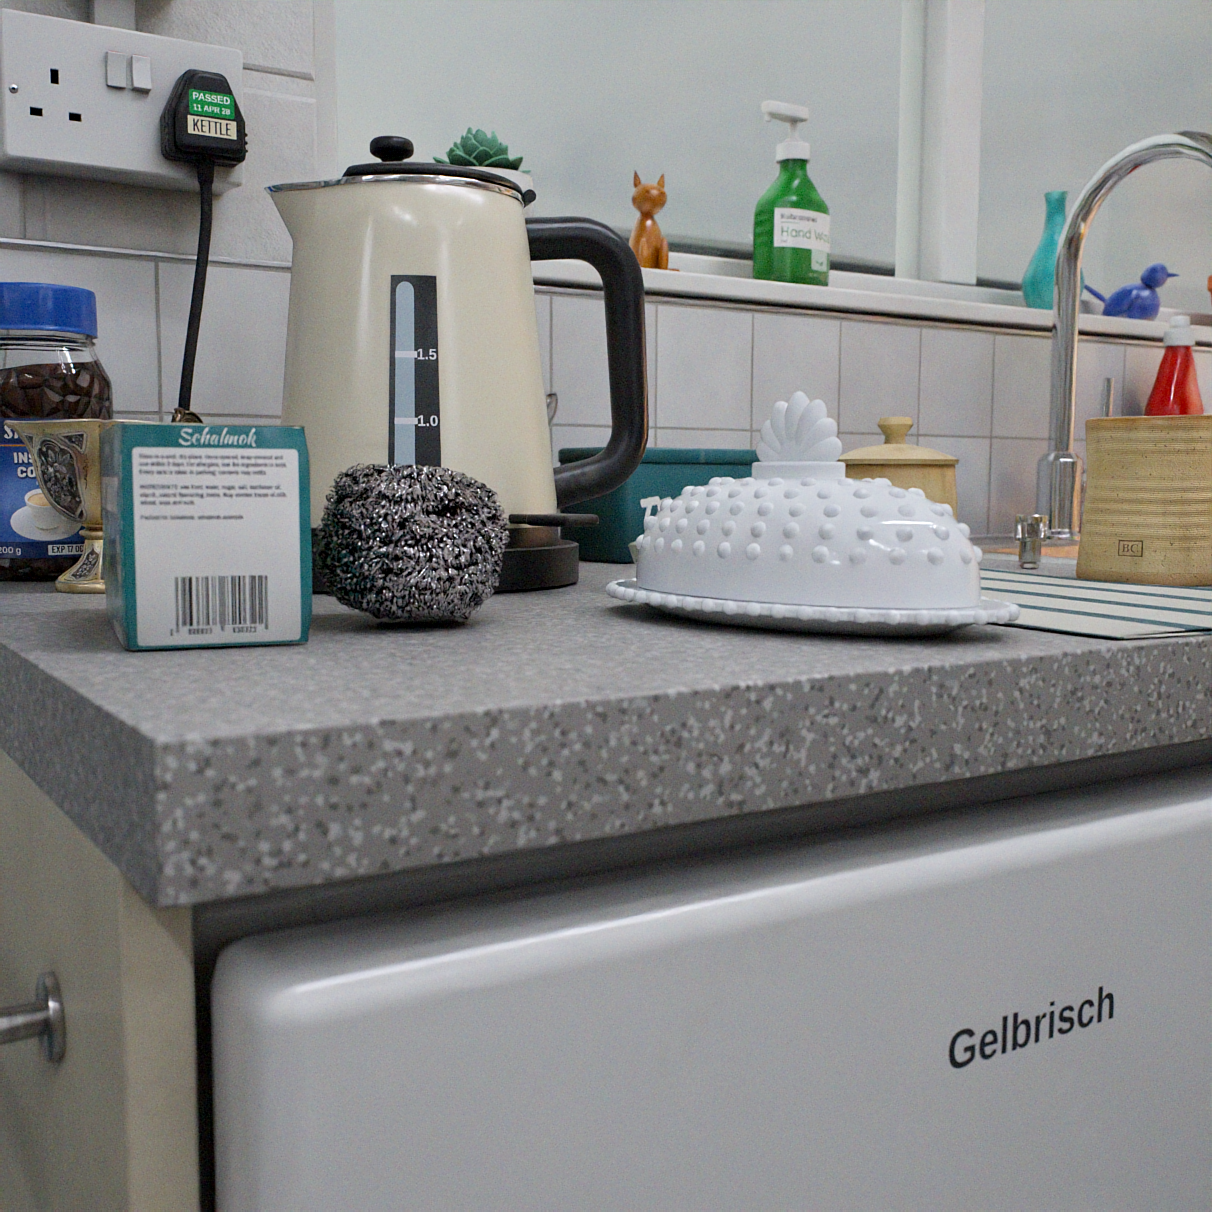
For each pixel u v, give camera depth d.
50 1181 0.452
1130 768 0.604
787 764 0.410
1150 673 0.502
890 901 0.439
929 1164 0.460
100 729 0.355
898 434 0.974
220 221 0.919
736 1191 0.414
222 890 0.319
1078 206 1.245
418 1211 0.355
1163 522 0.761
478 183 0.700
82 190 0.870
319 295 0.701
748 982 0.410
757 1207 0.419
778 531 0.519
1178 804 0.528
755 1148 0.417
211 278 0.910
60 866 0.410
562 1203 0.380
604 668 0.426
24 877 0.466
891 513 0.507
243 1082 0.341
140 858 0.325
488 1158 0.365
